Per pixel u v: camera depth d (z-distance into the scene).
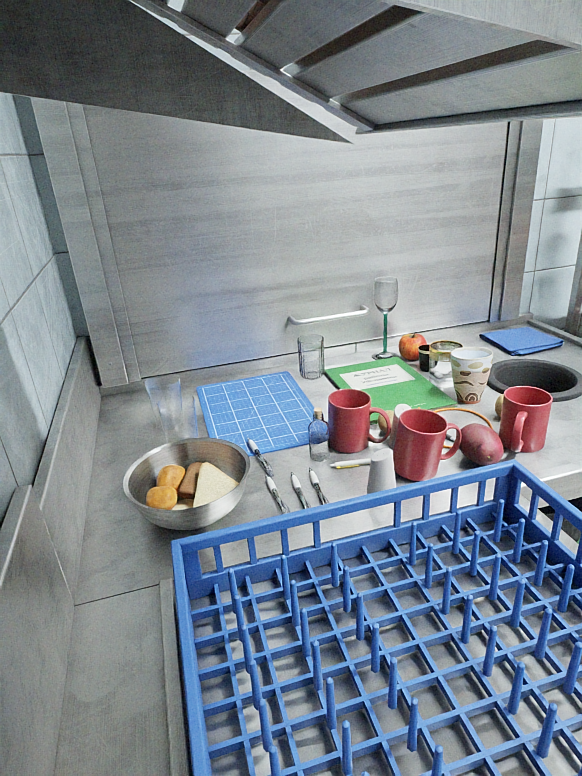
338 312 1.356
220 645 0.617
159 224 1.149
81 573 0.739
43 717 0.501
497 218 1.373
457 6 0.117
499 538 0.716
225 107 0.519
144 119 1.060
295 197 1.207
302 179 1.195
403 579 0.690
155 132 1.075
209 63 0.500
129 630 0.645
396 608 0.632
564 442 0.961
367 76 0.421
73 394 0.940
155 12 0.483
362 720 0.527
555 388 1.251
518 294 1.471
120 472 0.968
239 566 0.685
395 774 0.464
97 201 1.092
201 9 0.438
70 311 1.201
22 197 0.925
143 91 0.495
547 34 0.125
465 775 0.475
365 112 0.527
